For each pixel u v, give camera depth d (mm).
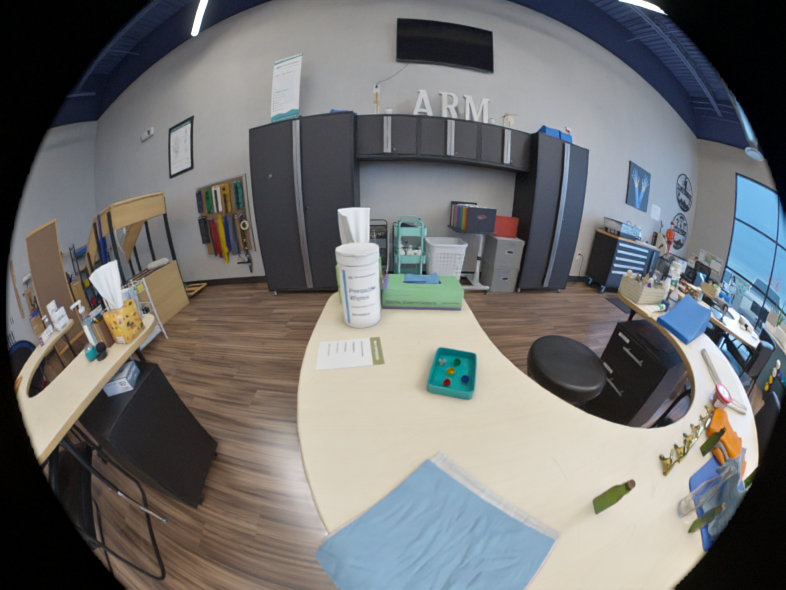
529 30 1224
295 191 1883
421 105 1917
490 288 2548
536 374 776
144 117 1254
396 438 327
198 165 1945
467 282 2817
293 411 1143
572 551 126
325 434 327
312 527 610
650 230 2552
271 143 1649
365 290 554
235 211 2306
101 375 287
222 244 2441
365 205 2448
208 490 619
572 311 2176
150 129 1385
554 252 2270
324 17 1189
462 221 2199
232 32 999
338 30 1335
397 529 199
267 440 954
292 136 1625
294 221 2044
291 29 1220
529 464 267
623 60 1030
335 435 327
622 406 732
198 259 2562
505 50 1474
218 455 804
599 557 97
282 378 1361
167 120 1462
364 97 1845
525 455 282
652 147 1787
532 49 1401
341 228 644
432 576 140
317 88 1735
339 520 207
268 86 1622
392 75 1722
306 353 505
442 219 2561
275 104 1603
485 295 2494
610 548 101
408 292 665
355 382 434
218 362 1421
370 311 587
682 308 557
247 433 965
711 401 184
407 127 1801
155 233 2254
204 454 683
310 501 714
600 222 2550
